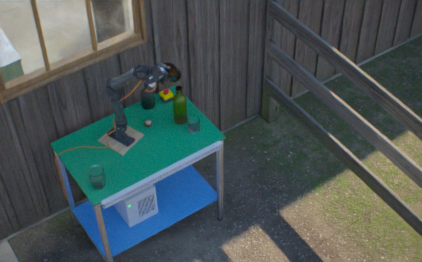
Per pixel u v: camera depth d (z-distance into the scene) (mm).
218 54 4871
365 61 6121
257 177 5164
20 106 4091
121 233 4528
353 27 5652
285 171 5203
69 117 4396
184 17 4444
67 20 6620
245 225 4847
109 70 4350
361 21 5657
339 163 5252
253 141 5429
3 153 4242
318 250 4683
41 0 6885
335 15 5397
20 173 4442
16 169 4397
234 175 5181
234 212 4931
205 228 4833
